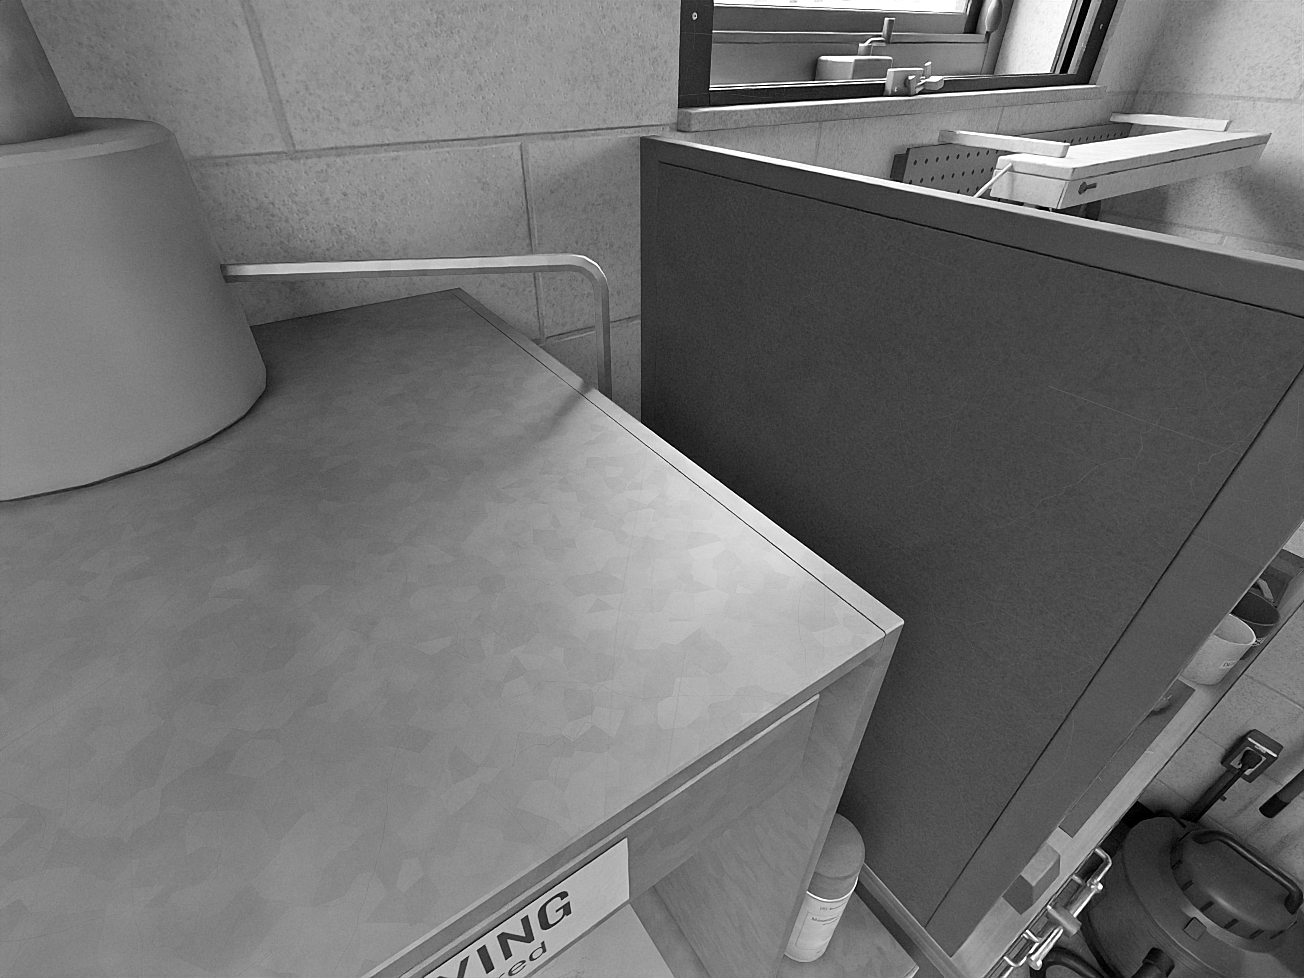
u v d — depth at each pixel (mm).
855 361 515
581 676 247
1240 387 318
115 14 413
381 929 177
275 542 311
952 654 533
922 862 661
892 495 529
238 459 371
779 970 668
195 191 384
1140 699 413
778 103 743
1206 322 321
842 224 481
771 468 651
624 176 673
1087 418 383
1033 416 409
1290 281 291
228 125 472
